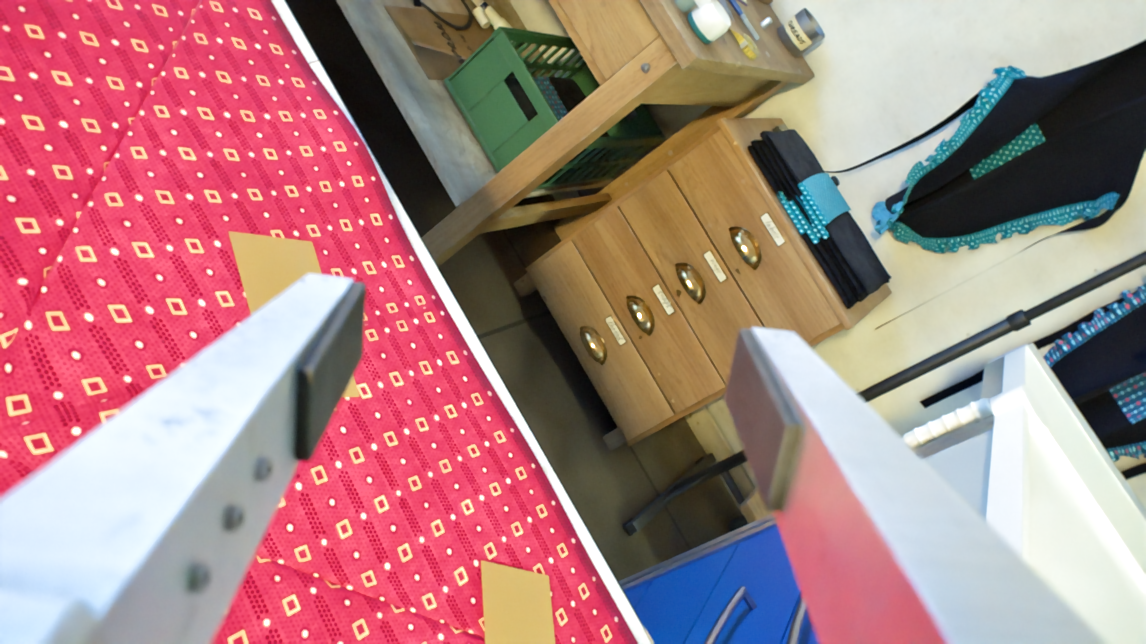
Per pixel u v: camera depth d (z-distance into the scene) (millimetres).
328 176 501
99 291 366
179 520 73
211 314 401
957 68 2016
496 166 1976
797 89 2201
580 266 2085
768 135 1842
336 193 499
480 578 439
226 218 435
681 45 1517
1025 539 733
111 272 374
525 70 1894
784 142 1896
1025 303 2037
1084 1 1874
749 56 1757
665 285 1990
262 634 344
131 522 70
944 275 2112
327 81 551
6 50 390
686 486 2183
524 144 1932
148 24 461
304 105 516
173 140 434
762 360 129
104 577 64
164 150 427
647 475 2236
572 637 465
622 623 499
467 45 2184
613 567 1961
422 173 2172
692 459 2435
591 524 1979
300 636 355
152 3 470
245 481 91
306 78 531
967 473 939
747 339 136
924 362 1881
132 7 458
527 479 498
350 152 520
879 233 1993
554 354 2201
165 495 75
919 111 2072
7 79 384
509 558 460
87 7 436
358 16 1896
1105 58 1773
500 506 473
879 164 2138
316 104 523
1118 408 1876
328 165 504
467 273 2105
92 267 369
